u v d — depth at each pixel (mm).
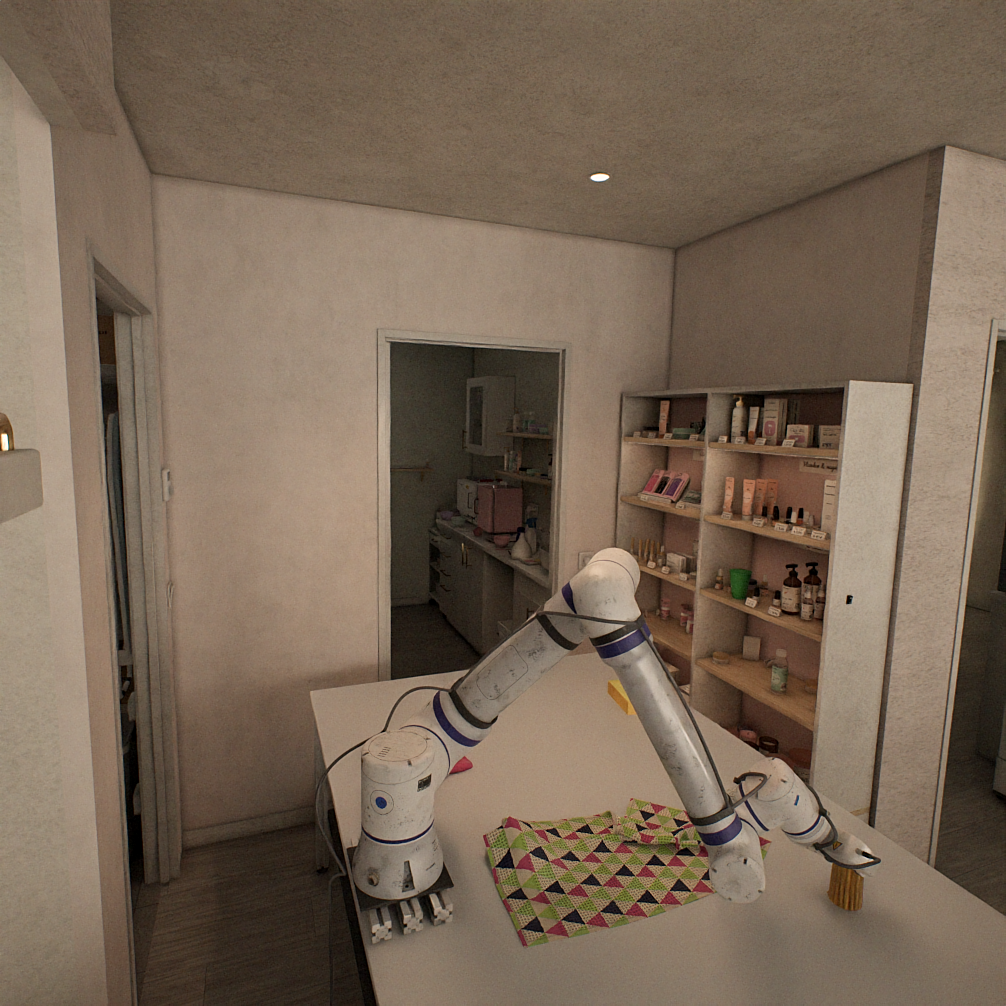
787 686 2340
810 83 1552
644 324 3060
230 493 2468
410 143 1943
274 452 2509
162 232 2274
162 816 2344
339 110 1742
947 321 1972
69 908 1254
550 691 2431
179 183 2274
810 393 2337
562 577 3062
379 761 1306
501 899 1375
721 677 2442
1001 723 3330
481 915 1329
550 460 4418
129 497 2183
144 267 2043
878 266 2083
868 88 1569
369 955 1225
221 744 2575
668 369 3143
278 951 2083
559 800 1737
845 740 2073
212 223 2328
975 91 1572
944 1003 1149
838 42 1383
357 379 2592
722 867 1177
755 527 2255
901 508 2032
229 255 2362
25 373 1118
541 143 1922
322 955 2071
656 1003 1137
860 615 2023
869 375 2124
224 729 2572
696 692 2612
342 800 1715
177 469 2389
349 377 2579
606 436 3060
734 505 2561
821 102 1642
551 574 3092
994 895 2403
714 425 2473
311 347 2510
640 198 2378
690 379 2989
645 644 1204
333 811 2450
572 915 1331
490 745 2020
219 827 2603
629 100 1653
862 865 1229
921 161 1942
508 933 1284
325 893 2340
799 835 1299
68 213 1184
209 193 2313
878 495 1984
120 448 2309
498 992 1152
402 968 1198
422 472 5818
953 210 1920
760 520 2266
